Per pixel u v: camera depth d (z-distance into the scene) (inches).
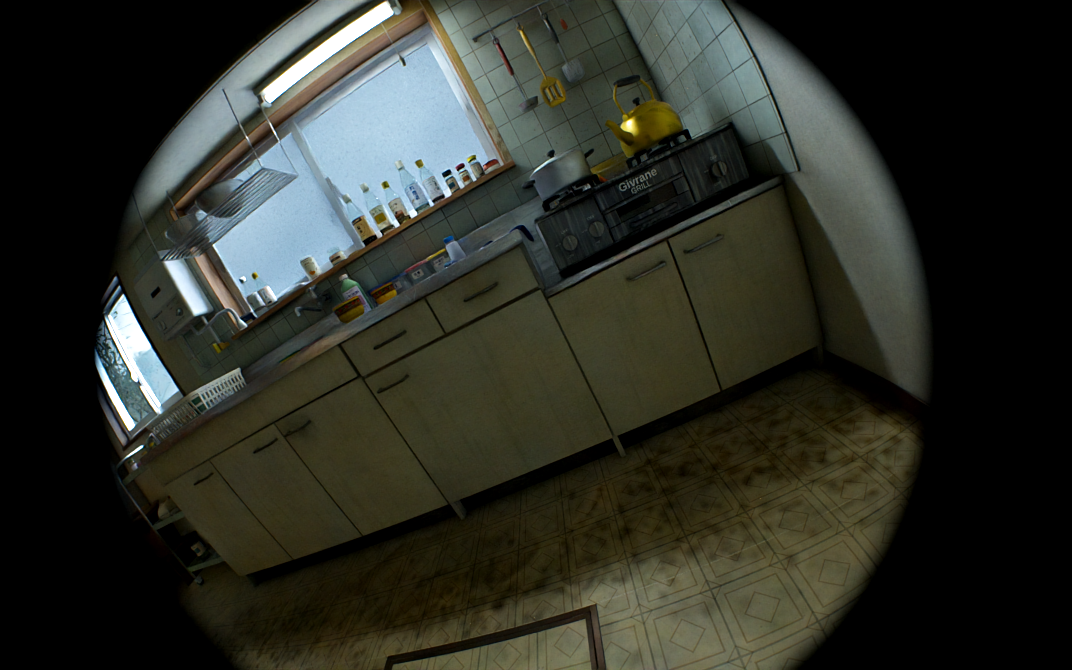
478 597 37.76
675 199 37.76
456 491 49.54
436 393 44.84
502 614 34.40
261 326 65.25
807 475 31.07
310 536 54.01
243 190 52.08
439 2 47.29
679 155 36.36
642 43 46.28
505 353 42.75
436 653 33.22
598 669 25.47
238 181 50.79
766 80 29.37
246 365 68.04
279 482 50.79
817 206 31.99
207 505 53.60
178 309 58.53
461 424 46.10
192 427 47.87
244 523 54.21
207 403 53.82
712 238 37.53
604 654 26.42
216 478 51.47
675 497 37.32
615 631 27.75
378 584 47.13
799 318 39.77
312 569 58.07
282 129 57.47
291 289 62.06
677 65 41.71
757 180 38.30
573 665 26.67
